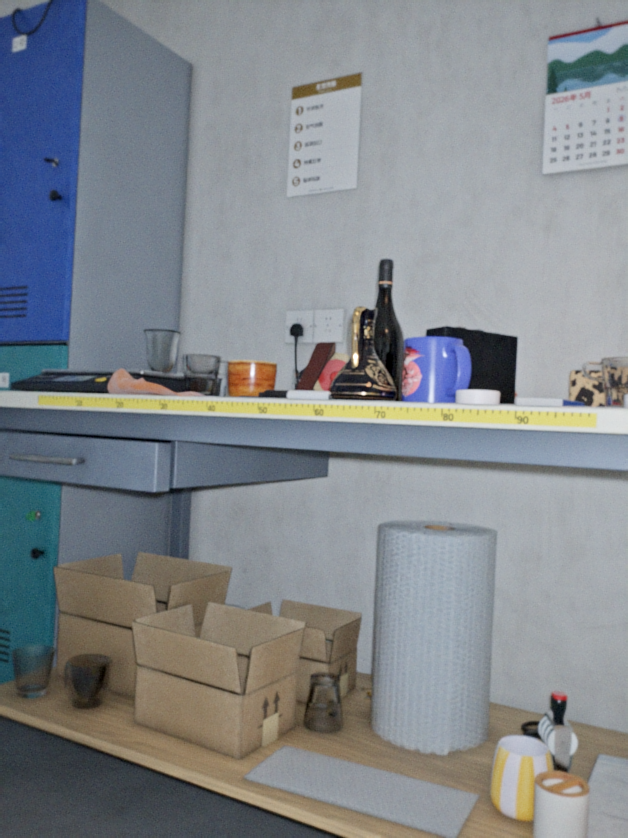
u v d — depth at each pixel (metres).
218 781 1.233
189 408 1.224
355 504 1.879
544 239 1.668
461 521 1.741
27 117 1.902
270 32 2.055
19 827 1.369
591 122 1.613
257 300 2.048
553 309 1.653
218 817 1.436
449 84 1.791
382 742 1.415
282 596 1.977
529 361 1.675
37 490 1.839
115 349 1.959
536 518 1.657
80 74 1.828
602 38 1.607
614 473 1.579
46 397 1.394
